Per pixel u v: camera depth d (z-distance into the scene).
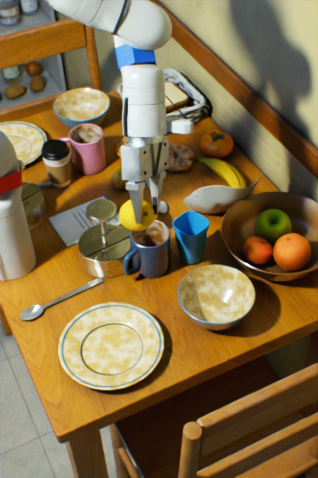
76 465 1.293
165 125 1.130
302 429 1.225
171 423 1.486
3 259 1.368
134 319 1.314
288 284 1.382
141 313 1.317
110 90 2.526
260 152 1.616
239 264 1.424
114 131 1.761
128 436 1.468
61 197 1.587
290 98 1.414
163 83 1.110
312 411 1.652
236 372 1.573
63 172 1.570
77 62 2.806
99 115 1.704
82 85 2.859
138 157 1.105
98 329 1.310
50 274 1.419
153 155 1.147
